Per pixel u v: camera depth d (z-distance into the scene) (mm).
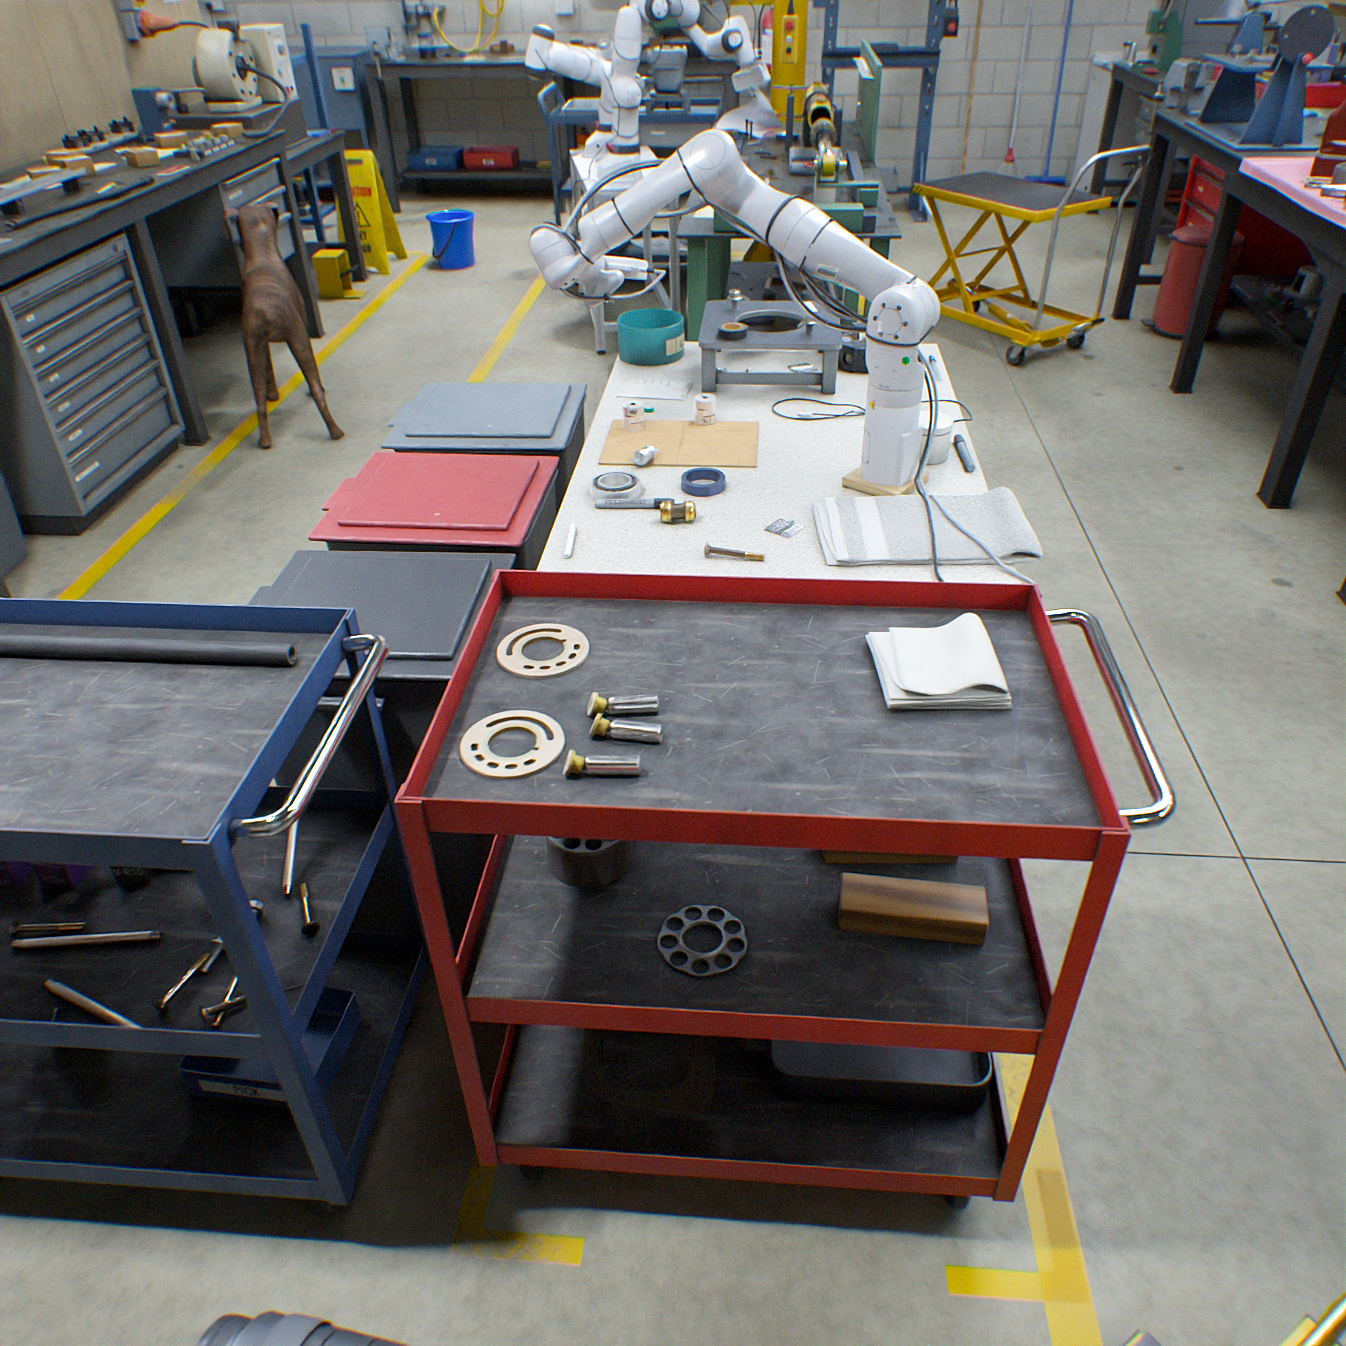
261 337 3848
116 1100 1659
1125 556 3250
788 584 1517
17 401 3212
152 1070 1702
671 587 1537
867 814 1175
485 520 1983
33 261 3097
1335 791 2376
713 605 1536
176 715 1345
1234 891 2141
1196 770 2442
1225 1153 1693
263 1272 1570
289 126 5100
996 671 1328
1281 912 2094
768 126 4835
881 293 1683
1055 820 1162
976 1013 1361
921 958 1434
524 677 1397
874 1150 1570
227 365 4807
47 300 3269
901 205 7164
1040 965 1386
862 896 1467
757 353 2461
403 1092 1808
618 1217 1627
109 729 1324
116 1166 1571
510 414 2404
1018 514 1712
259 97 4958
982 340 4897
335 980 1840
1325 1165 1674
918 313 1664
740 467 1956
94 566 3315
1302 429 3328
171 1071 1699
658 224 6850
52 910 1532
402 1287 1550
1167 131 4486
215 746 1293
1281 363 4583
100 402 3503
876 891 1474
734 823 1128
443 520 1986
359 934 1875
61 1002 1401
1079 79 7093
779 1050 1705
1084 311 5220
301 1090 1357
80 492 3411
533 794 1212
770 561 1671
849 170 3947
